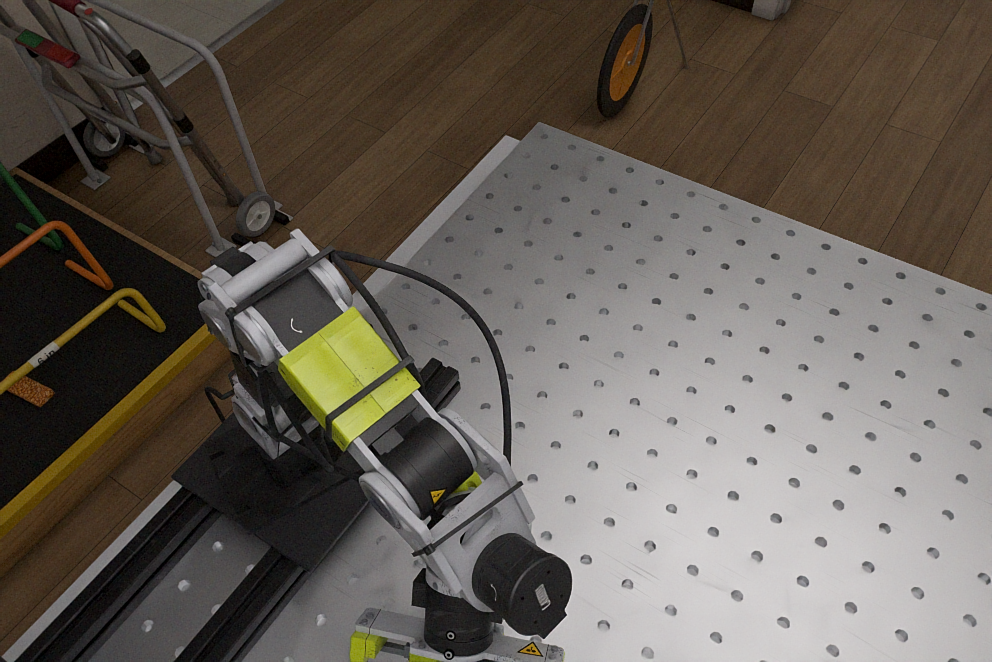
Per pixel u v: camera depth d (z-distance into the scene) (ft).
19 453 5.947
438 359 3.609
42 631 3.010
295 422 2.351
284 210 7.838
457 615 2.115
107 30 5.814
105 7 6.956
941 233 7.299
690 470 3.258
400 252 3.998
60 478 5.876
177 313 6.630
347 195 7.919
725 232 3.964
